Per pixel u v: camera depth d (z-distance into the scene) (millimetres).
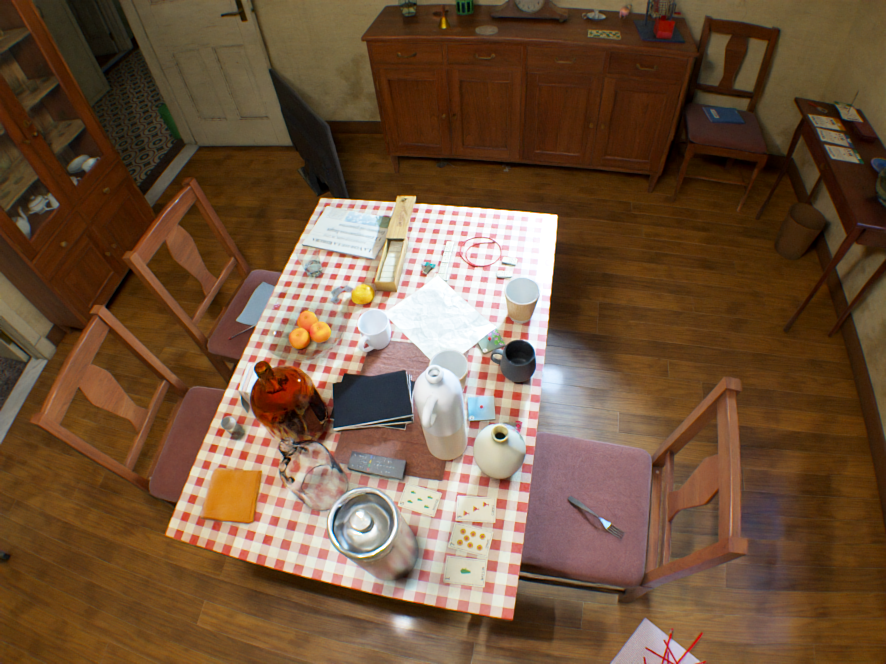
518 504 1176
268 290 2021
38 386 2381
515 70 2444
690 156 2576
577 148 2763
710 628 1576
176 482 1557
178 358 2432
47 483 2044
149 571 1808
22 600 1714
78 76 4077
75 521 1934
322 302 1585
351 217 1799
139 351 1542
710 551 967
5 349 2384
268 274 2085
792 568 1657
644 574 1334
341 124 3439
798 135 2242
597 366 2252
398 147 2984
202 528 1177
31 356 2509
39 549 1852
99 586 1765
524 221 1740
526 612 1677
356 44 2931
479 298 1552
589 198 2918
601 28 2325
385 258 1658
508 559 1102
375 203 1850
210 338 1908
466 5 2450
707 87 2618
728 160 2966
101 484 2040
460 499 1192
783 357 2200
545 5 2324
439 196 3008
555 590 1715
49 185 2035
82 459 2116
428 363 1422
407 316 1529
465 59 2444
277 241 2880
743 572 1676
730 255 2593
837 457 1889
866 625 1486
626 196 2912
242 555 1135
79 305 2326
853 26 2156
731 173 3002
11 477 2063
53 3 3591
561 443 1567
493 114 2690
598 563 1343
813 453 1914
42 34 1809
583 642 1600
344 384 1372
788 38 2345
